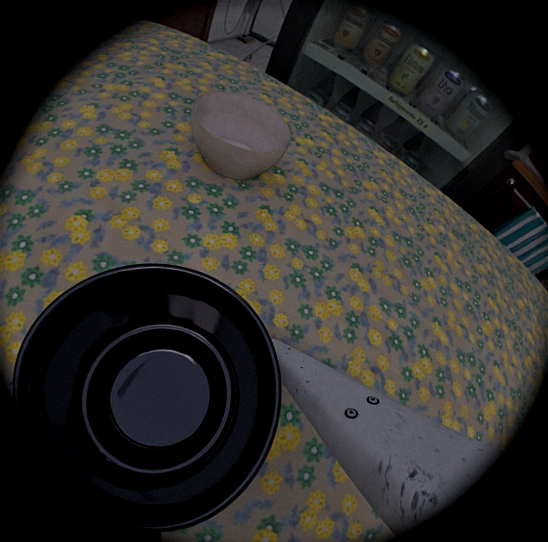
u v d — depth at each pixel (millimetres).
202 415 146
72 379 103
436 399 221
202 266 201
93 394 120
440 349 254
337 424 64
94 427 110
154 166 231
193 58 365
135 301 111
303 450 162
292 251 242
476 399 240
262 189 269
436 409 216
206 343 148
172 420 139
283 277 224
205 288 105
